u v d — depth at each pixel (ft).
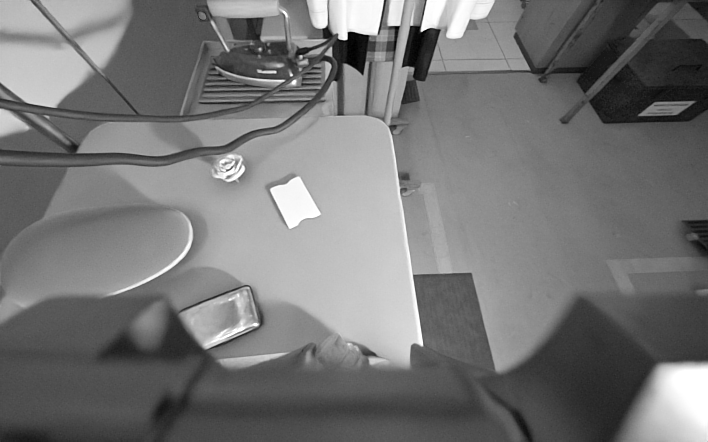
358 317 1.327
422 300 4.197
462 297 4.223
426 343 3.934
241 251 1.472
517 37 7.125
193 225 1.539
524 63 6.808
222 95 2.057
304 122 1.895
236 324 1.249
